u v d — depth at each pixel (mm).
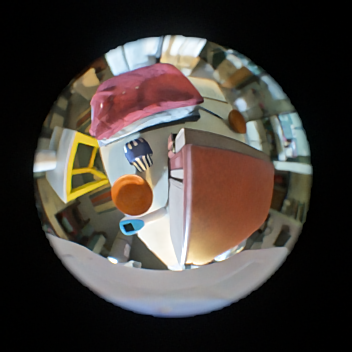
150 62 167
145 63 165
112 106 140
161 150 260
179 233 132
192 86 156
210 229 111
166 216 292
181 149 119
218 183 108
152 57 131
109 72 475
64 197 164
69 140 148
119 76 112
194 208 103
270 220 986
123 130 183
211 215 109
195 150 100
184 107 189
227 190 113
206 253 116
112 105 140
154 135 249
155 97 149
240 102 896
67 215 433
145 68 120
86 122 667
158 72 138
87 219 849
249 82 477
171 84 157
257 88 866
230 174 112
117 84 126
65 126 437
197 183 102
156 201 278
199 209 105
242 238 141
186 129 114
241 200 123
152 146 253
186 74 786
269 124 668
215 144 123
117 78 114
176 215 151
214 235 114
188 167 102
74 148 189
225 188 111
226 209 115
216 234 115
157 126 238
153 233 292
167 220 295
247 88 891
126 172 247
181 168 123
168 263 342
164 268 1299
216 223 113
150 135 247
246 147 143
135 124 187
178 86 158
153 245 301
